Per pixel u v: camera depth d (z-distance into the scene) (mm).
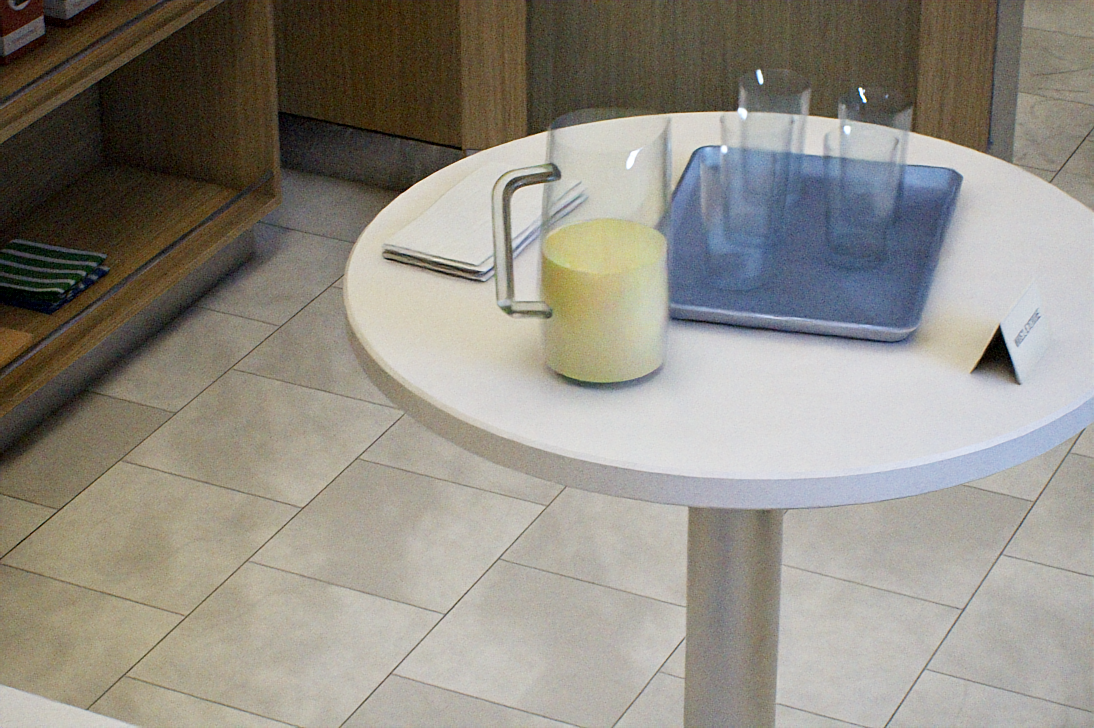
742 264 2710
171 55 4692
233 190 4745
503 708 3701
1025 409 2479
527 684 3746
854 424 2459
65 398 4377
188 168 4776
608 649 3813
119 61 4247
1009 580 3949
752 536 2789
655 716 3684
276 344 4540
